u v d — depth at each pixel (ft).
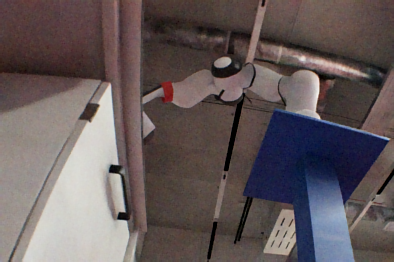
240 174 16.903
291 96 3.746
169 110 13.780
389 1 10.176
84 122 1.841
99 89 2.065
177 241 19.876
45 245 1.470
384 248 22.775
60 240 1.663
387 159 16.168
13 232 1.299
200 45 10.522
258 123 14.457
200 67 12.275
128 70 2.290
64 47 2.085
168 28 10.107
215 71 3.977
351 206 16.898
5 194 1.402
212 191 17.867
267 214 19.490
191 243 20.025
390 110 11.561
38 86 1.951
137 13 1.958
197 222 20.015
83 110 1.903
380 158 16.117
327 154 3.068
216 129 14.664
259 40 10.698
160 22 10.117
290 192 3.475
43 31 1.961
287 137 2.909
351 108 13.843
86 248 2.137
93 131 1.981
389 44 11.485
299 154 3.066
